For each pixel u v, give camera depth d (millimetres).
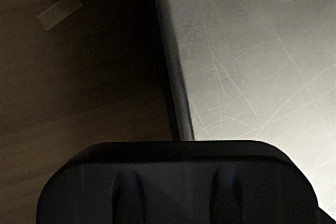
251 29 400
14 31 391
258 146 155
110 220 141
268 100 408
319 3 419
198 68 387
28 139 399
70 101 408
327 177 430
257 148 152
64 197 141
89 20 409
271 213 140
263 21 403
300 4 413
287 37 411
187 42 384
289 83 414
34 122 400
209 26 389
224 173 141
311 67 420
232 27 395
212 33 390
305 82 418
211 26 389
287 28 410
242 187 140
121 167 141
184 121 388
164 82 415
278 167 140
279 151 155
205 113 391
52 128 404
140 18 423
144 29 424
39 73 399
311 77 420
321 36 421
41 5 397
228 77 396
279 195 140
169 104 416
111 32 415
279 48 409
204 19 387
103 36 413
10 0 389
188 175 140
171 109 415
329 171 431
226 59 395
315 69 421
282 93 412
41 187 404
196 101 388
